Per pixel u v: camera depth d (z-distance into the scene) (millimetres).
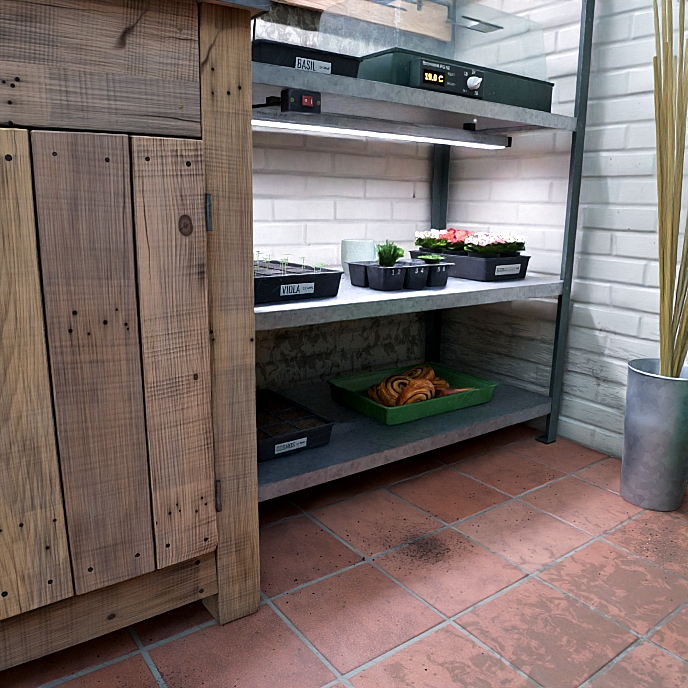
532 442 1650
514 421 1529
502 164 1724
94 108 663
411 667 833
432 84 1196
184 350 765
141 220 701
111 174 671
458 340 1953
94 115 665
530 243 1682
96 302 689
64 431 695
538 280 1558
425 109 1380
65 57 635
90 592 770
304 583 1019
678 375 1263
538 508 1287
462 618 935
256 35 1457
